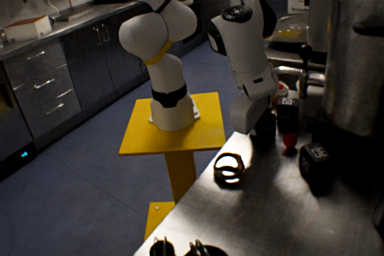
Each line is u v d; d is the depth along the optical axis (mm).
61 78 2205
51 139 2283
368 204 485
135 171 1860
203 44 3976
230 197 569
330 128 600
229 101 2496
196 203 570
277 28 1244
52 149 2210
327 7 872
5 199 1740
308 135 702
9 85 1896
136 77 3034
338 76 544
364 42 467
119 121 2468
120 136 2258
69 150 2170
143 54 808
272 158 652
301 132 718
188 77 3073
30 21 1995
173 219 541
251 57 589
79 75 2346
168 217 547
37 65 2016
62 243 1395
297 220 489
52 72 2130
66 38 2186
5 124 1868
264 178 600
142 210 1548
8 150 1908
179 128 922
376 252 403
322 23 905
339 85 547
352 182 539
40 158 2117
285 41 1180
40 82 2057
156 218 1470
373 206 479
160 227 527
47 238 1432
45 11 2617
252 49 577
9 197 1754
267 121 687
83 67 2367
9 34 2006
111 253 1315
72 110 2337
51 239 1424
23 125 1984
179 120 918
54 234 1453
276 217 504
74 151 2150
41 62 2039
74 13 2544
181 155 994
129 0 2913
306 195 536
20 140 1978
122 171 1876
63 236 1436
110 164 1958
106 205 1614
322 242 439
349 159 572
